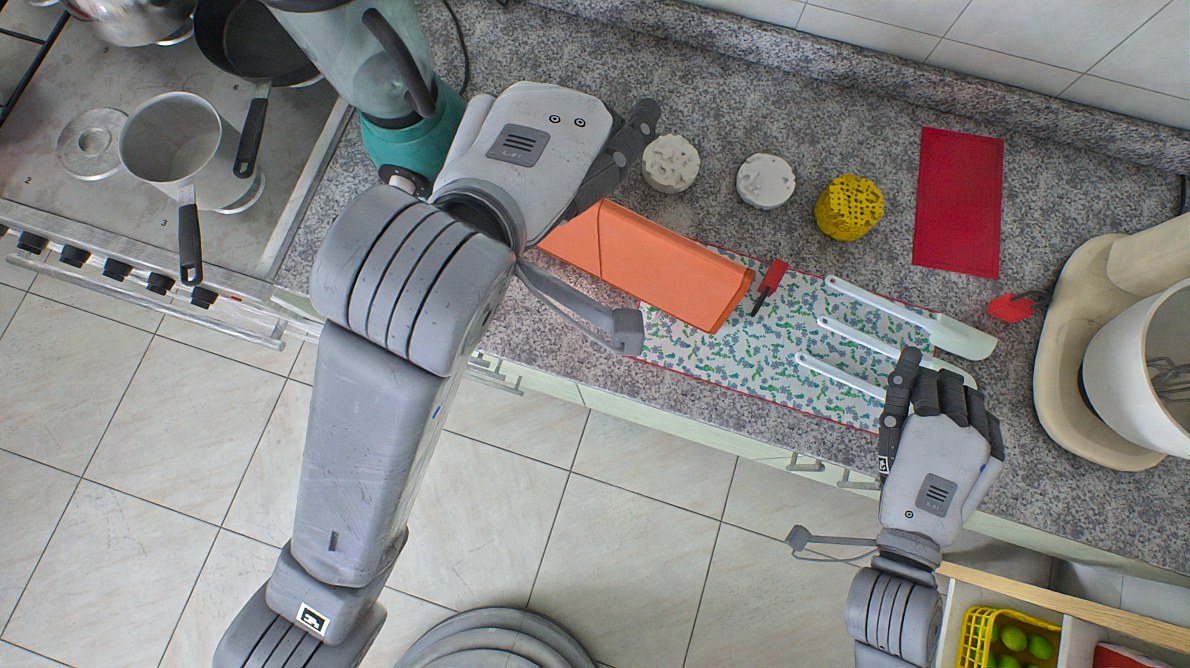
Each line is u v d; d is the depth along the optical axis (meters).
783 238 0.887
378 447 0.341
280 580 0.464
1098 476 0.801
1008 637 1.389
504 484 1.659
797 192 0.905
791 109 0.939
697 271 0.653
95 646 1.572
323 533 0.418
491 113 0.417
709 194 0.906
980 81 0.868
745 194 0.888
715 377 0.837
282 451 1.687
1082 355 0.804
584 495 1.650
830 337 0.850
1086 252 0.844
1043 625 1.365
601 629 1.568
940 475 0.626
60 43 1.005
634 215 0.639
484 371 1.112
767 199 0.884
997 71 0.853
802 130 0.930
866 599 0.609
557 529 1.629
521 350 0.851
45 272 1.143
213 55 0.909
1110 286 0.827
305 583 0.458
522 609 1.533
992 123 0.924
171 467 1.680
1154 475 0.801
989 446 0.628
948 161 0.912
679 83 0.952
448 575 1.604
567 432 1.692
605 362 0.845
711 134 0.930
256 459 1.683
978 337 0.836
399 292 0.270
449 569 1.608
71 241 0.913
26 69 0.994
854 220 0.843
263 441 1.695
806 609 1.575
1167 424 0.638
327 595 0.457
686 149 0.893
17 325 1.785
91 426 1.710
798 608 1.575
